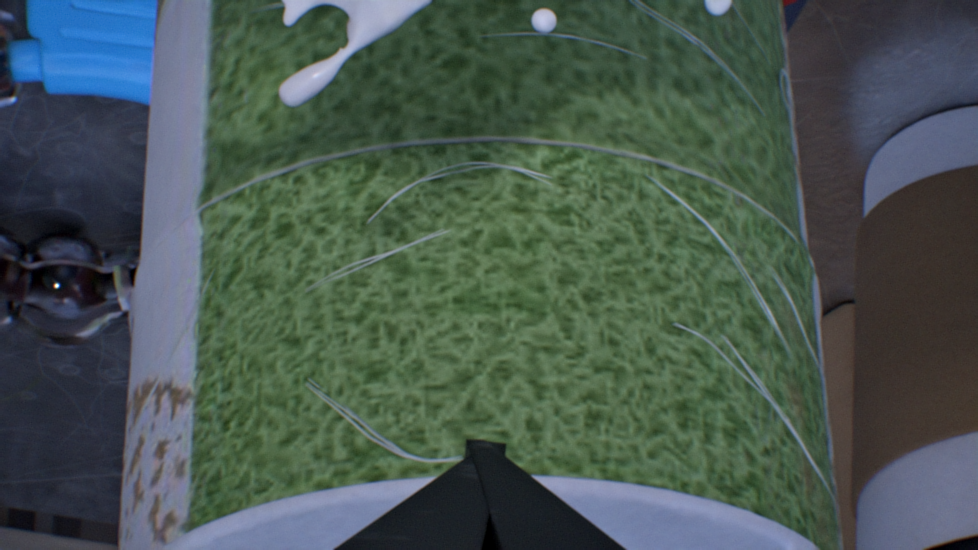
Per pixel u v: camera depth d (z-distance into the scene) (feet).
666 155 0.736
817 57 1.376
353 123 0.733
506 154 0.717
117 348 1.698
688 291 0.715
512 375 0.680
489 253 0.700
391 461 0.669
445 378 0.679
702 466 0.686
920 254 1.365
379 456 0.671
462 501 0.571
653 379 0.692
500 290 0.694
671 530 0.691
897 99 1.417
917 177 1.404
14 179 1.487
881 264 1.391
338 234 0.713
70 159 1.466
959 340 1.316
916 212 1.384
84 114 1.420
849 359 1.618
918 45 1.366
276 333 0.706
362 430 0.676
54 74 1.299
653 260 0.714
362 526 0.685
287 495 0.676
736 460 0.696
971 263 1.341
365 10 0.578
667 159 0.735
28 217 1.529
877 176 1.442
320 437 0.680
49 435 1.829
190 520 0.699
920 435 1.299
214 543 0.695
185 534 0.698
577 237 0.707
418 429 0.672
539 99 0.732
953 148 1.399
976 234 1.351
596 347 0.690
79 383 1.748
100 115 1.422
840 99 1.416
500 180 0.713
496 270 0.697
